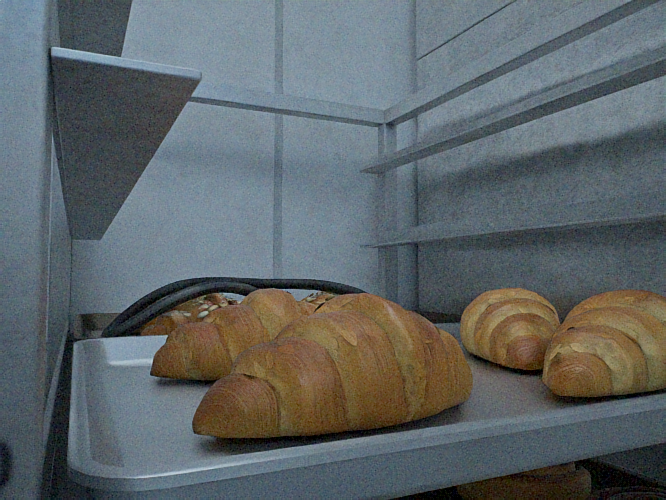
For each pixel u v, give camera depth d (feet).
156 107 0.525
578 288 2.210
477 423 0.589
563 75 2.304
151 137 0.637
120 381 1.199
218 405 0.728
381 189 2.994
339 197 3.127
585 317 1.113
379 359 0.760
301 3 3.080
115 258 2.574
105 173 0.858
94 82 0.457
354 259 3.151
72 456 0.479
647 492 1.287
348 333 0.778
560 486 1.414
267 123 2.952
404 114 2.808
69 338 2.133
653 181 1.937
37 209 0.397
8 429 0.382
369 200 3.216
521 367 1.278
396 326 0.800
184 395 1.058
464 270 2.846
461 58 2.910
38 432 0.395
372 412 0.750
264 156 2.935
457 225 2.387
